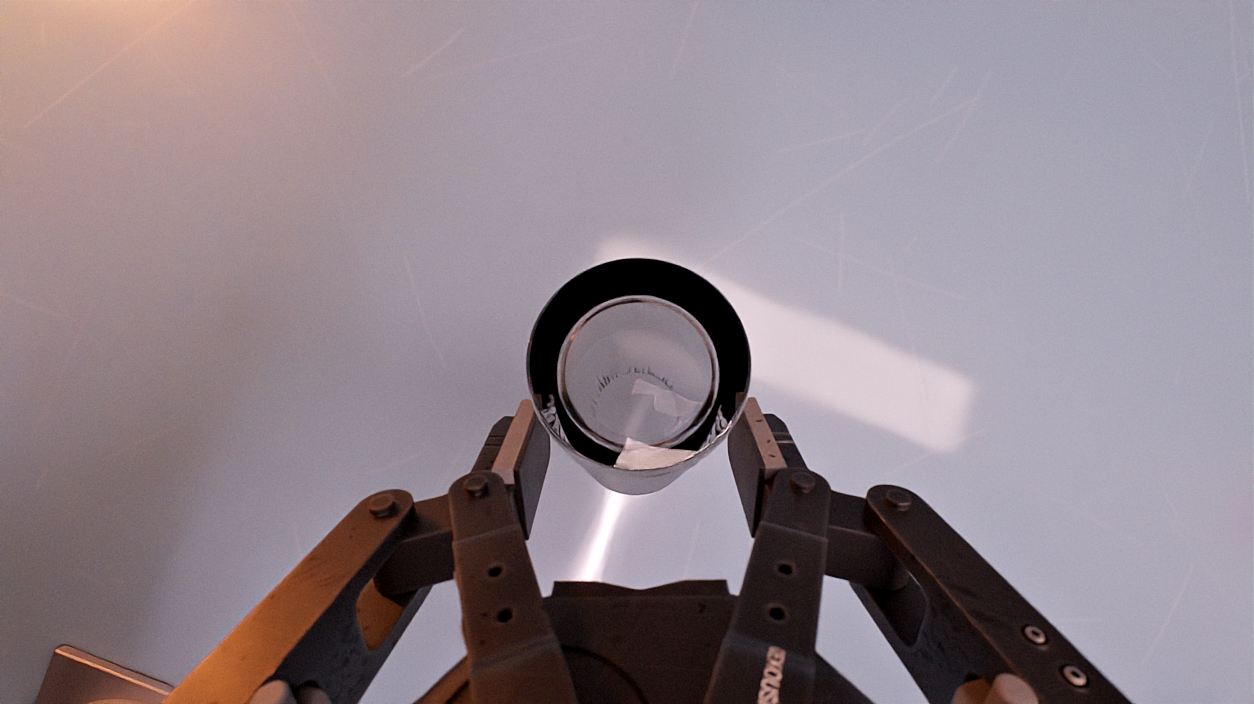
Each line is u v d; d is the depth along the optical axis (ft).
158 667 1.328
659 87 1.375
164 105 1.330
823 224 1.390
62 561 1.319
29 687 1.316
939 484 1.401
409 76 1.352
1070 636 1.414
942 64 1.402
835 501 0.362
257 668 0.234
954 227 1.403
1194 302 1.427
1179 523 1.425
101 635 1.323
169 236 1.330
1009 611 0.258
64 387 1.320
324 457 1.344
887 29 1.397
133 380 1.327
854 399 1.393
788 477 0.363
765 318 1.385
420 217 1.353
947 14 1.403
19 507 1.316
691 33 1.378
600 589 0.283
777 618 0.248
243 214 1.337
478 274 1.358
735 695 0.198
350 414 1.346
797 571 0.265
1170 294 1.425
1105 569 1.417
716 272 1.380
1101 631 1.417
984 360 1.406
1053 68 1.414
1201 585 1.428
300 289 1.342
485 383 1.358
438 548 0.343
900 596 0.342
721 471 1.380
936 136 1.402
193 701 0.220
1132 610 1.420
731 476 1.381
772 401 1.385
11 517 1.315
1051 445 1.412
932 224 1.401
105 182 1.324
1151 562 1.422
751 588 0.255
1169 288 1.425
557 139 1.366
